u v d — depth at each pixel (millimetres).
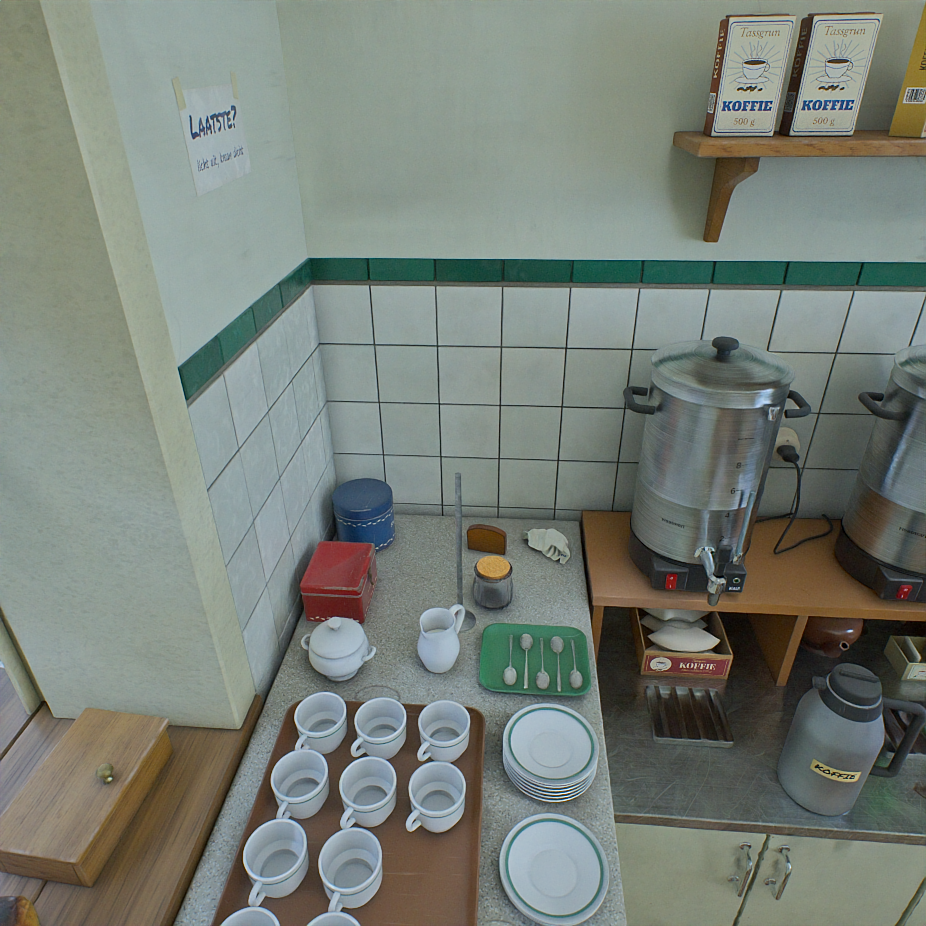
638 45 1095
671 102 1132
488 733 1062
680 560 1254
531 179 1211
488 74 1134
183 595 910
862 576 1294
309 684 1152
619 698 1364
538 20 1090
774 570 1353
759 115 1013
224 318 952
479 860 862
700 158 1171
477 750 1021
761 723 1307
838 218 1200
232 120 956
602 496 1536
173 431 812
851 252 1227
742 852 1227
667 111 1139
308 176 1241
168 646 964
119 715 985
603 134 1165
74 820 847
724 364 1117
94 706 1047
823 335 1307
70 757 925
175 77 796
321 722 1066
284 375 1196
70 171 641
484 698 1121
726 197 1147
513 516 1586
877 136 1014
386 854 894
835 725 1062
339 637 1118
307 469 1350
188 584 899
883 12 1046
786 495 1493
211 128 892
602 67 1115
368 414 1481
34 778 898
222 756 1009
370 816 896
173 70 793
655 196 1208
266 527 1134
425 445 1509
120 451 800
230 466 981
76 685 1025
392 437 1506
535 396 1426
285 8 1111
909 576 1229
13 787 969
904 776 1206
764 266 1250
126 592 917
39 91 608
